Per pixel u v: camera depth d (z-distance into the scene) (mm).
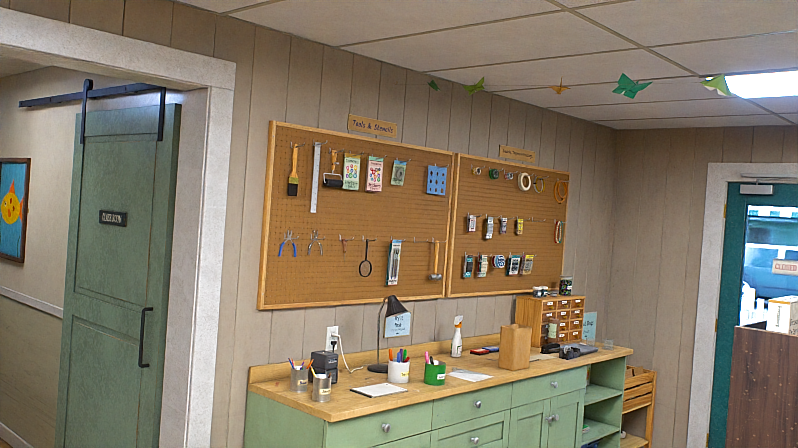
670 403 5061
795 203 4562
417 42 3079
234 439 3026
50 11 2380
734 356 2189
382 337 3658
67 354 3840
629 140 5353
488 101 4202
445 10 2566
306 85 3195
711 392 4875
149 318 3232
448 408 3220
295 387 2942
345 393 2977
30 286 4431
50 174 4281
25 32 2307
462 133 4040
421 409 3081
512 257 4356
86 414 3654
